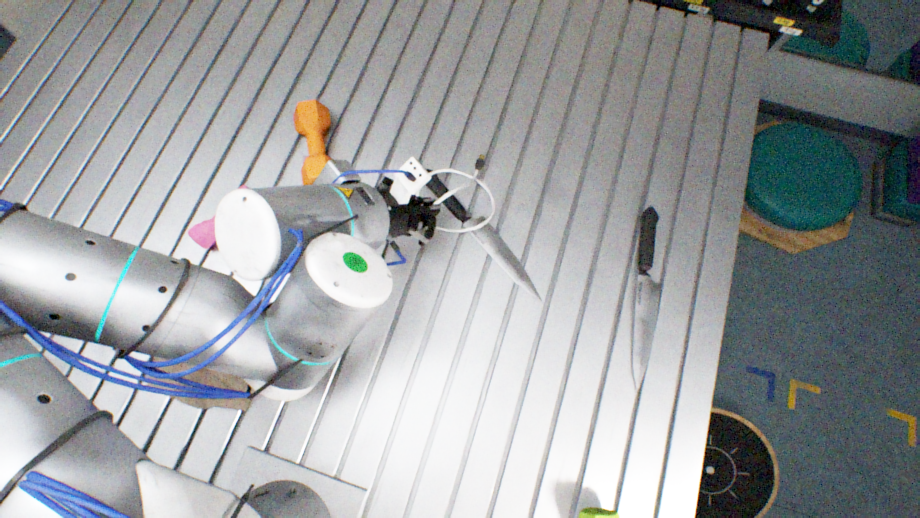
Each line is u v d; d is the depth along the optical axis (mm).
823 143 1717
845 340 1642
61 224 433
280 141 889
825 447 1536
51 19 976
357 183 604
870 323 1661
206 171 869
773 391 1588
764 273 1716
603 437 730
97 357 766
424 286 803
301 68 944
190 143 887
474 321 785
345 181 617
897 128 1802
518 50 955
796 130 1735
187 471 714
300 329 479
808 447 1536
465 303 795
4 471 287
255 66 941
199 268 490
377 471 726
